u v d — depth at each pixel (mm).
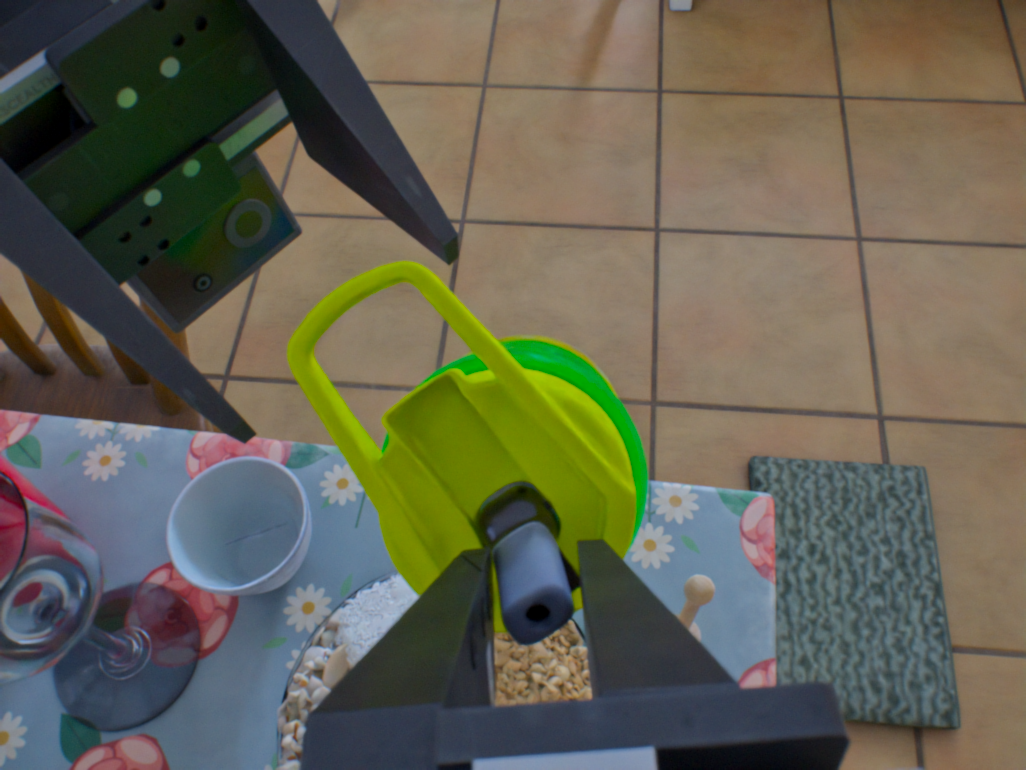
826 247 1508
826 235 1522
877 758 1108
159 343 237
